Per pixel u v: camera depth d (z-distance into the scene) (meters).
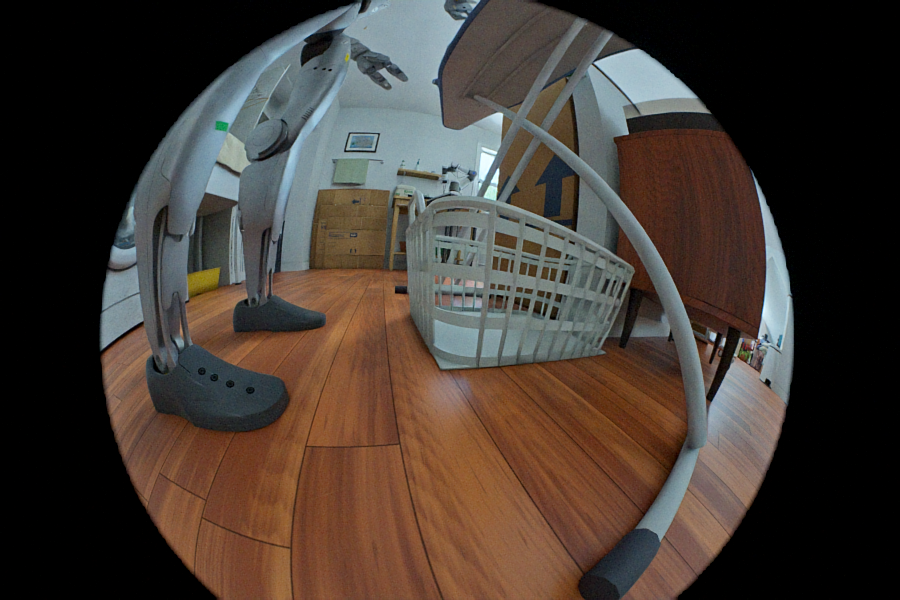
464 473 0.114
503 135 0.713
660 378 0.262
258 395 0.115
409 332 0.349
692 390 0.086
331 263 1.971
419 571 0.053
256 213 0.194
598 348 0.333
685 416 0.146
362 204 1.958
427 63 0.721
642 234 0.129
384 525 0.074
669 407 0.173
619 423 0.158
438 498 0.096
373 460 0.114
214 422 0.081
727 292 0.112
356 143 1.624
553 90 0.325
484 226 0.171
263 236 0.226
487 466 0.121
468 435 0.148
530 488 0.103
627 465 0.106
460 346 0.303
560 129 0.402
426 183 2.127
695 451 0.069
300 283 0.833
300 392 0.161
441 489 0.102
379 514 0.080
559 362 0.297
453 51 0.178
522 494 0.099
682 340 0.101
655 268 0.122
